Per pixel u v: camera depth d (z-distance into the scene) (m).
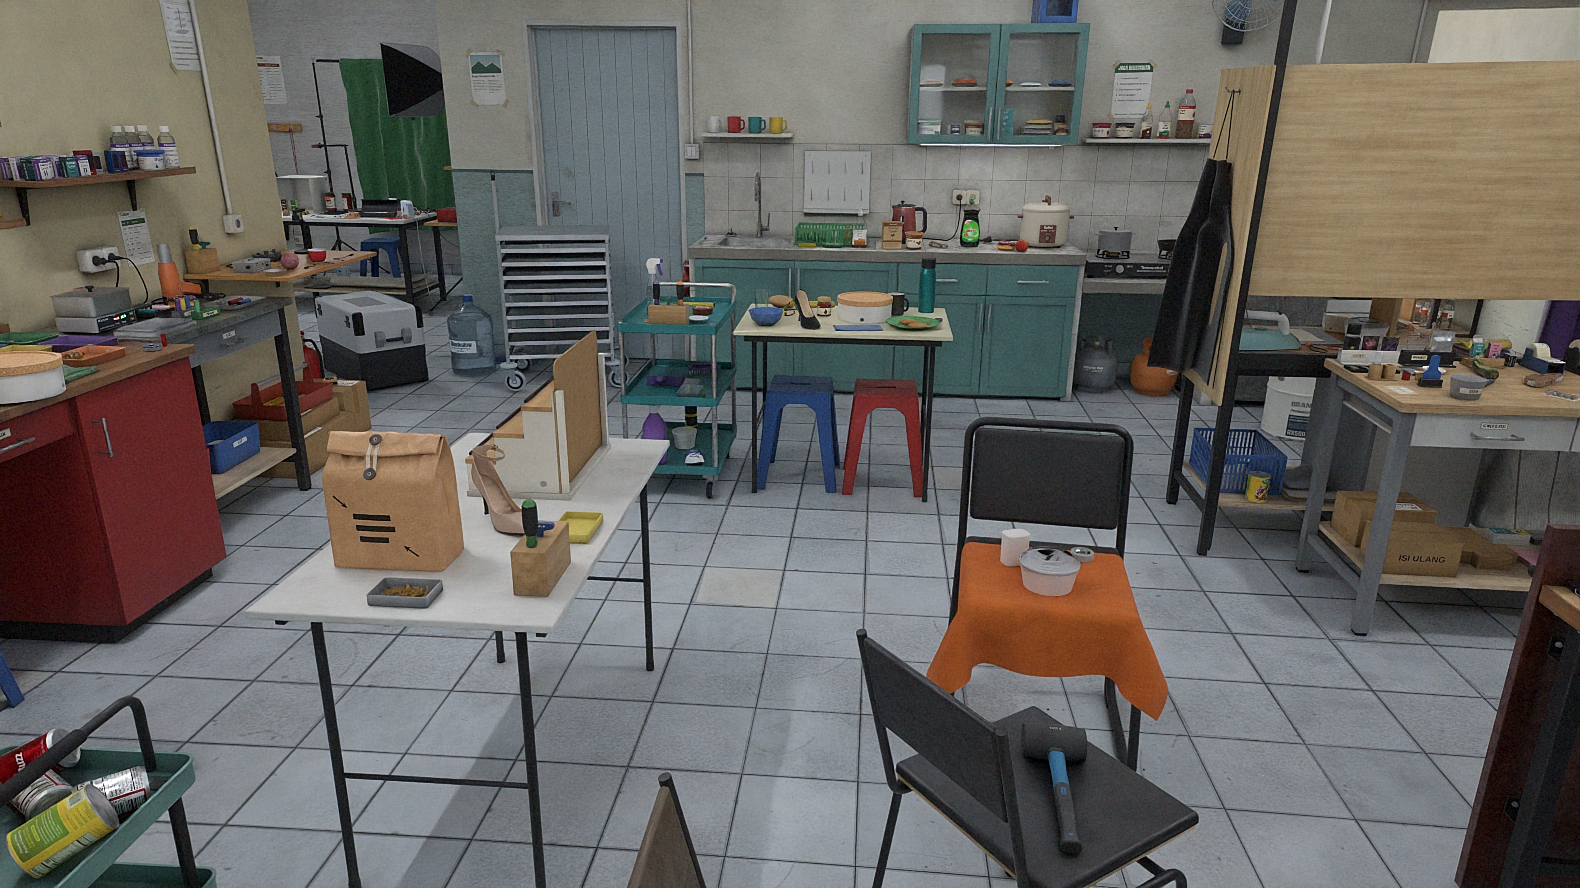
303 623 3.366
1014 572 2.646
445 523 2.110
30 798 1.523
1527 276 3.509
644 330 4.173
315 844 2.383
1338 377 3.531
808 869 2.306
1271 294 3.603
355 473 2.062
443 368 6.510
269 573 3.715
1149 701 2.406
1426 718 2.903
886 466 4.828
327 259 4.780
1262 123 3.408
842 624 3.372
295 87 9.489
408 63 7.362
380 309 5.939
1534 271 3.502
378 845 2.379
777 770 2.641
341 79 9.424
